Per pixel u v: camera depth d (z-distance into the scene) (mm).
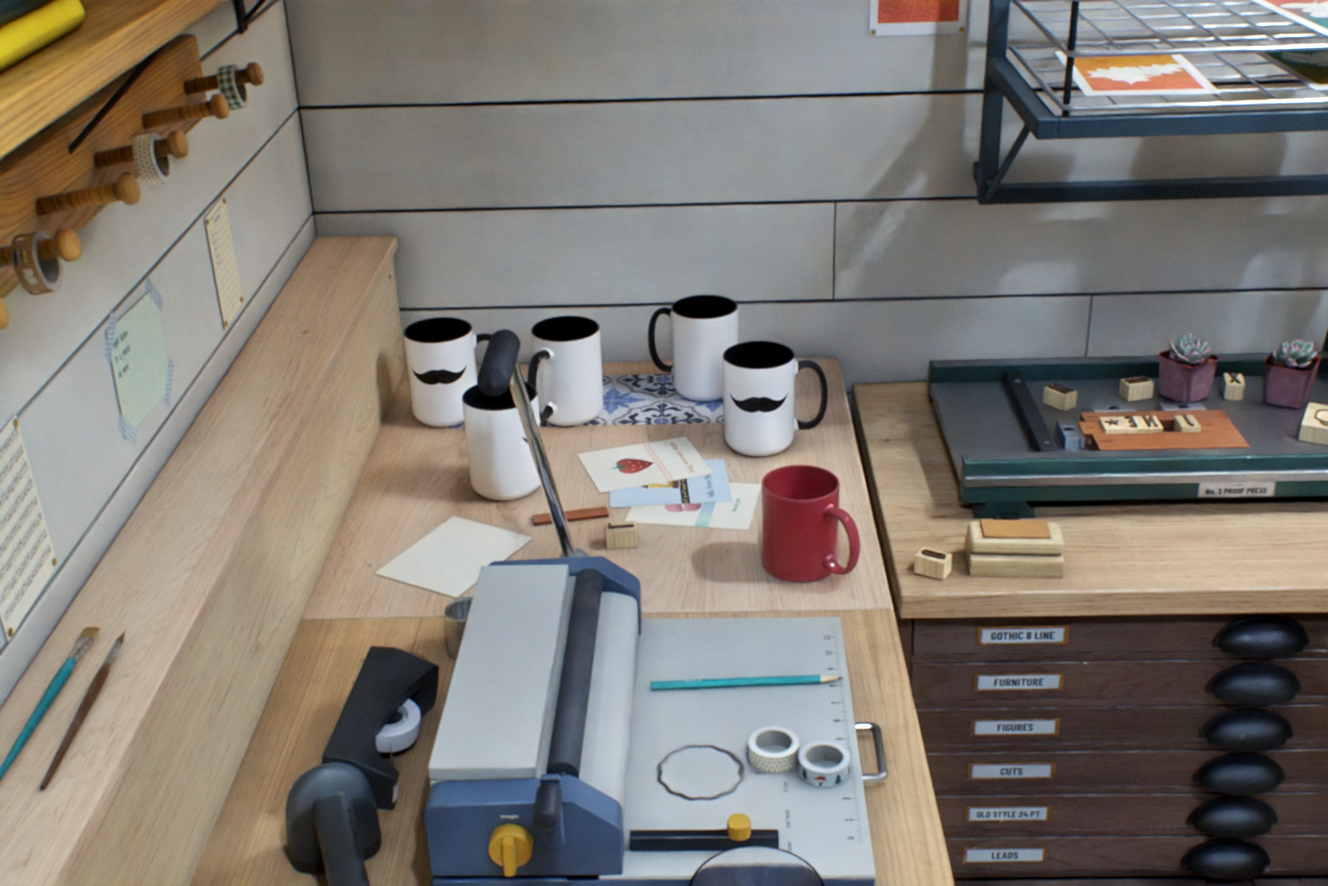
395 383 2083
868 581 1613
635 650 1389
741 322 2129
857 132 2011
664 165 2033
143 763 1137
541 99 1996
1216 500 1832
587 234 2076
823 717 1322
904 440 1997
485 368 1302
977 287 2105
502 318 2130
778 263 2092
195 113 1388
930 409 2079
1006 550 1684
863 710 1413
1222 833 1808
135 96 1377
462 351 1937
